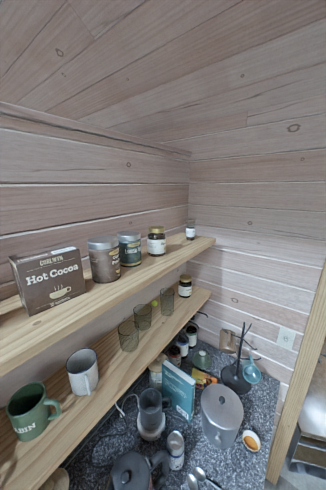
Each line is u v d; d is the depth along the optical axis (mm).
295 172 785
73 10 660
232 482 666
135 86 878
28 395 496
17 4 695
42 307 419
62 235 564
